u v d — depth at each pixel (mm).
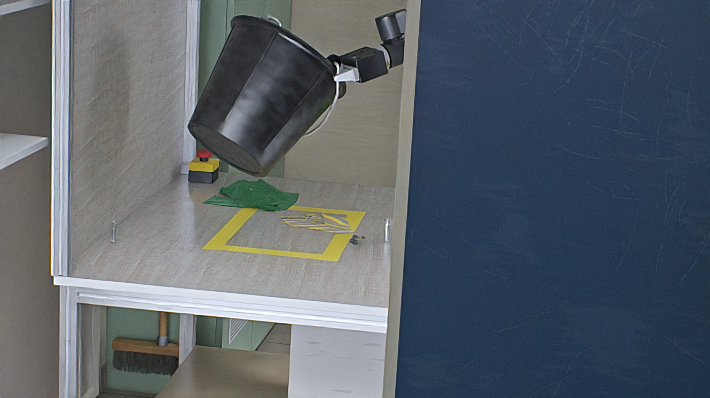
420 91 1297
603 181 1245
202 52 4189
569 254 1270
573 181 1256
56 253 3063
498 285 1303
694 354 1243
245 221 3593
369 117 4970
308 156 5037
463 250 1310
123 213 3545
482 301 1312
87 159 3232
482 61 1268
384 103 4950
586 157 1247
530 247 1283
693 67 1196
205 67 4198
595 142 1241
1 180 3539
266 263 3251
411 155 1312
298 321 3032
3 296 3620
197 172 3957
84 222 3250
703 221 1217
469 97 1279
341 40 4928
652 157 1224
